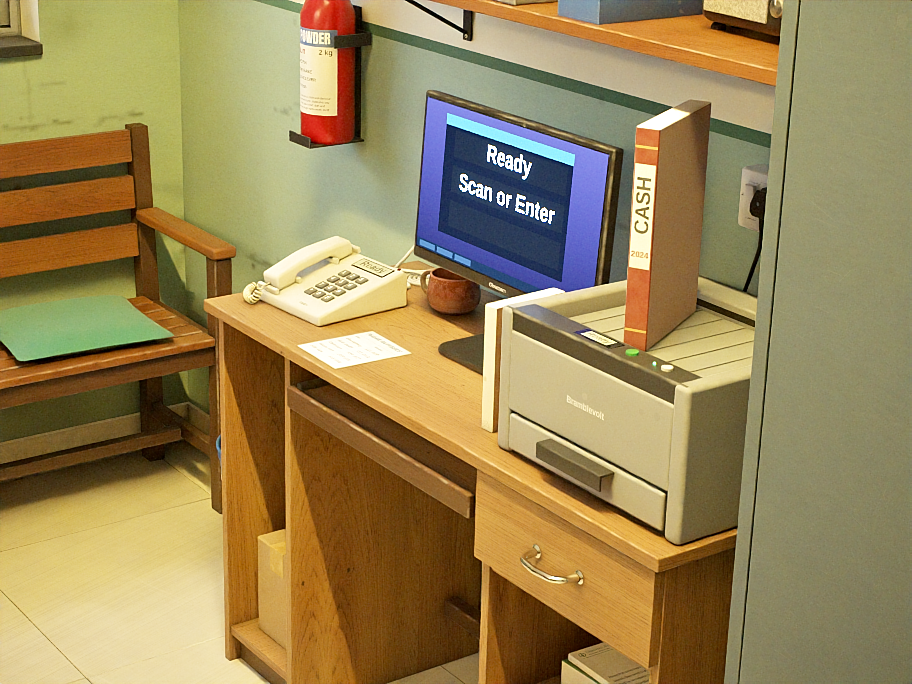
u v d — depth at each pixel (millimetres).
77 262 4132
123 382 3891
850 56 1920
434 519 3390
